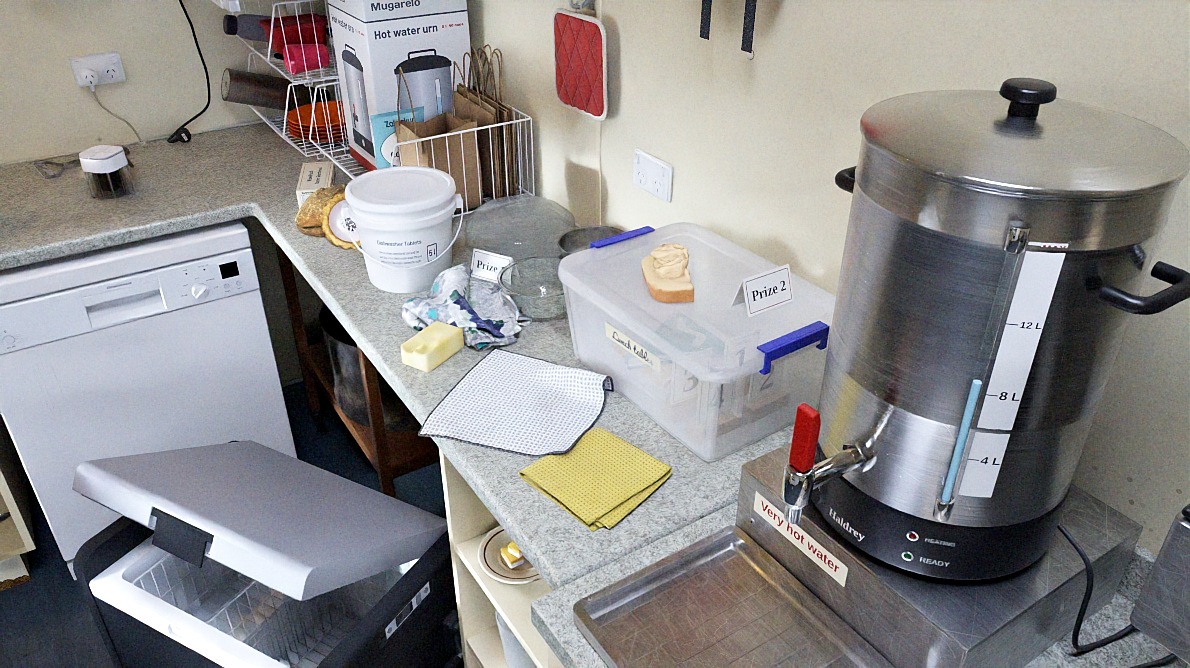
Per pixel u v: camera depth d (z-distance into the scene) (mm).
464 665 1739
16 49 2198
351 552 1516
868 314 845
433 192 1657
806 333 1216
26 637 2115
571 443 1289
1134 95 913
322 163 2165
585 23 1661
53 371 1992
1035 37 983
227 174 2237
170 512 1535
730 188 1499
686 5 1461
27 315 1906
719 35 1414
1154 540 1034
